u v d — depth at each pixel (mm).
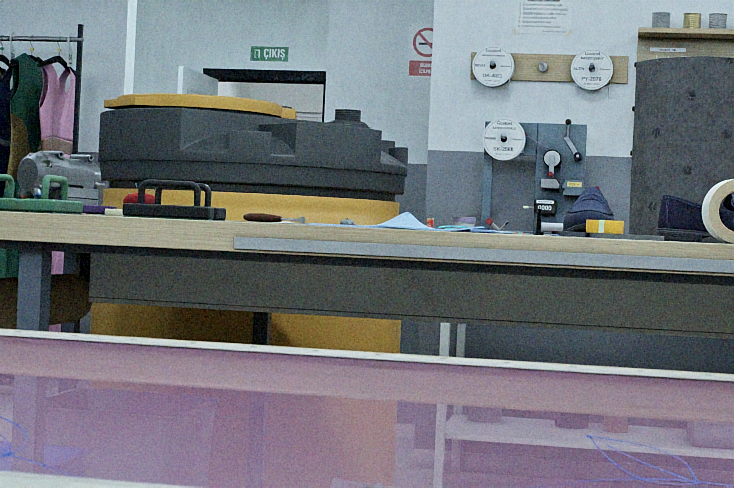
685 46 4953
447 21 5127
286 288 3105
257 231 2044
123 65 6565
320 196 3881
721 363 4952
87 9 6597
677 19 4975
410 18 6283
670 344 4985
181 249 2122
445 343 4560
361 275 3074
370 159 3949
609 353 5024
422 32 6271
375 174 3981
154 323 3842
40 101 6130
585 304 2984
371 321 3982
